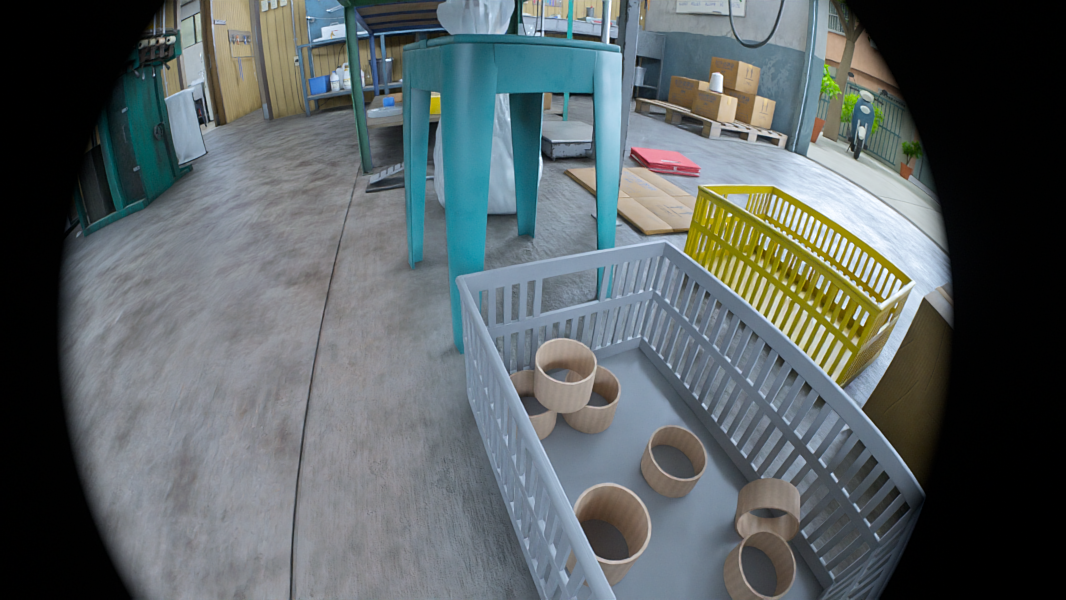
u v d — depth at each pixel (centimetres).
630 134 225.6
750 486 36.5
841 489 28.4
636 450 47.7
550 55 45.7
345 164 163.1
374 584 34.6
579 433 50.0
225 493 40.5
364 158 145.9
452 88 42.9
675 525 39.2
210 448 45.5
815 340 65.1
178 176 186.2
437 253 91.0
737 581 30.9
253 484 42.2
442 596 34.2
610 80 52.0
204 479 41.4
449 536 39.5
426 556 37.5
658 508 41.1
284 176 155.4
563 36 413.4
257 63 334.2
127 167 135.6
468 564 37.0
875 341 51.3
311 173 155.0
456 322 61.4
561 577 25.8
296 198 128.4
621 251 49.9
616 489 36.0
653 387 56.4
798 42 223.2
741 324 70.1
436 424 51.8
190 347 62.6
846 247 66.8
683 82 300.5
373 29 232.1
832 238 70.4
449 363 61.3
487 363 36.8
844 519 36.0
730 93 284.5
